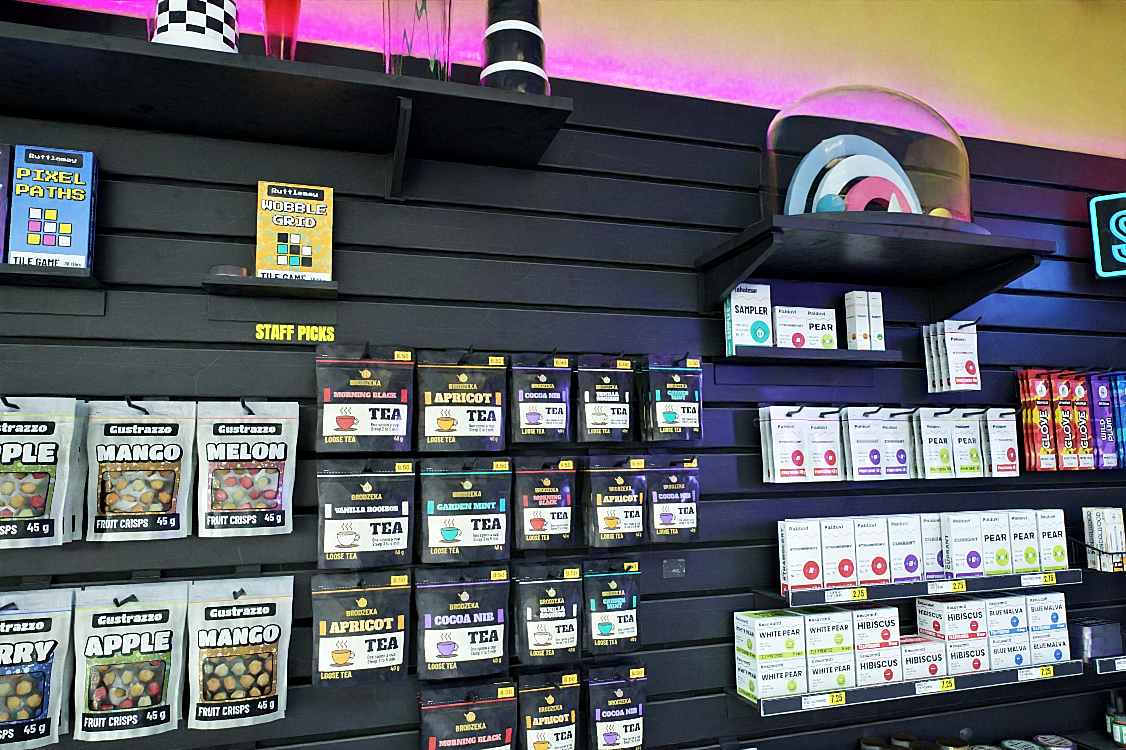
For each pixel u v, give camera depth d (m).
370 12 1.176
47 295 0.977
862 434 1.260
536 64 1.066
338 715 1.026
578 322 1.197
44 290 0.977
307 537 1.040
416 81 0.955
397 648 1.007
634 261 1.239
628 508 1.092
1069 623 1.358
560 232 1.206
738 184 1.317
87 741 0.937
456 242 1.153
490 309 1.157
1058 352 1.494
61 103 0.972
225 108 0.993
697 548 1.230
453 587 1.036
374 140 1.097
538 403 1.102
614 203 1.241
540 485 1.093
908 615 1.317
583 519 1.130
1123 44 1.687
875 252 1.182
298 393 1.059
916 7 1.516
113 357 0.995
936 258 1.223
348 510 0.999
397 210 1.132
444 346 1.129
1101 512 1.353
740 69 1.371
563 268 1.200
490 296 1.159
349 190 1.114
